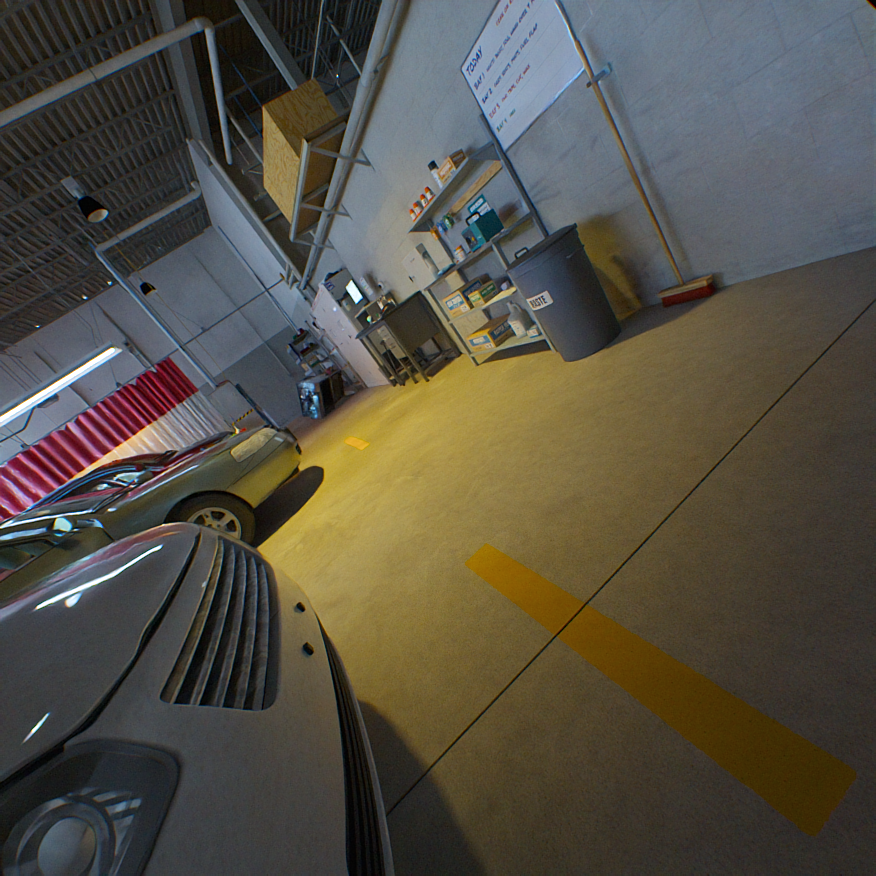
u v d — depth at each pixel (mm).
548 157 2586
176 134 8413
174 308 12579
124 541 1162
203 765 447
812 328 1528
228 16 6840
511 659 1129
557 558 1341
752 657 807
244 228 9803
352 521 2734
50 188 6870
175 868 366
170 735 454
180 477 3457
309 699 658
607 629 1034
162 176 9271
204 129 7718
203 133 7795
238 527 3623
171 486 3412
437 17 2552
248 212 9147
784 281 1934
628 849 692
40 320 11241
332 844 492
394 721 1191
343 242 5882
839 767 630
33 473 8736
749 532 1021
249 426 9636
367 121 3710
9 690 481
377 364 6381
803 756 662
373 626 1634
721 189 2005
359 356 7460
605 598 1111
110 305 12024
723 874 612
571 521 1448
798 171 1760
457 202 3445
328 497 3556
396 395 5728
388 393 6304
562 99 2296
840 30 1430
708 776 707
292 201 5177
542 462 1898
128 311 12186
